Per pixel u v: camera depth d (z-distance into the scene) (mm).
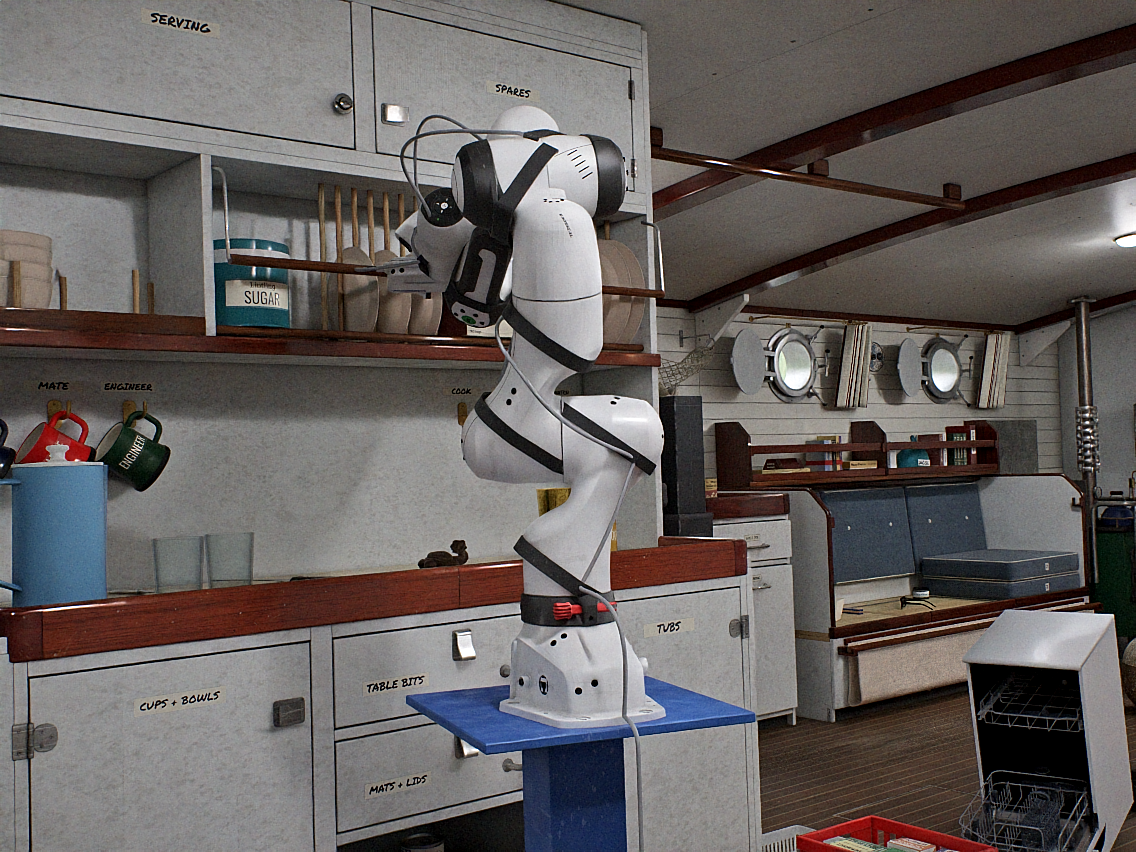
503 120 1639
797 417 6111
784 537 5165
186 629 1778
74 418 2124
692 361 5493
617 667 1507
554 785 1549
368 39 2300
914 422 6697
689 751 2389
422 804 2015
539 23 2553
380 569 2474
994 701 3549
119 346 1980
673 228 4558
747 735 2489
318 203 2334
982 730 3495
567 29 2599
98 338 1960
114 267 2226
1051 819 3191
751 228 4679
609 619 1569
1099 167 4200
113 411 2214
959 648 5649
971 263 5693
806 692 5316
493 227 1544
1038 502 6665
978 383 7084
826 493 6123
